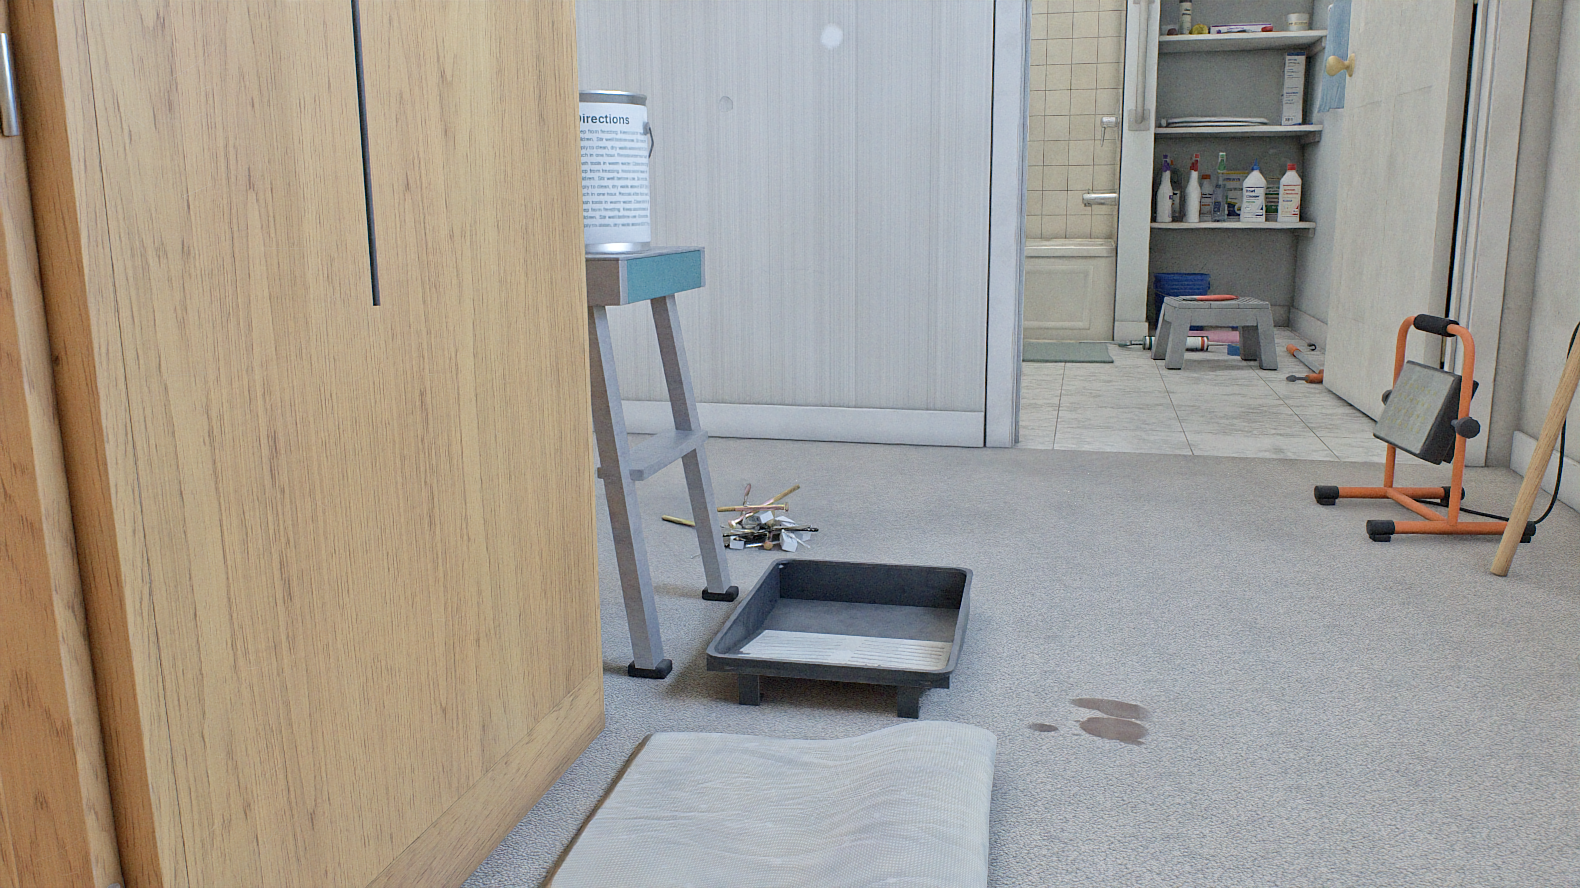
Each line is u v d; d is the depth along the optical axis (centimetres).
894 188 264.7
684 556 189.9
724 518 212.5
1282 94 488.5
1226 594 168.8
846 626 157.1
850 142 265.1
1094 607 164.1
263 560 72.8
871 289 270.4
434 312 91.0
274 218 72.5
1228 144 509.5
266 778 73.7
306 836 77.9
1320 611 161.3
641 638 140.2
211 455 68.0
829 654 140.0
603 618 161.9
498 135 99.7
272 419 73.1
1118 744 122.7
